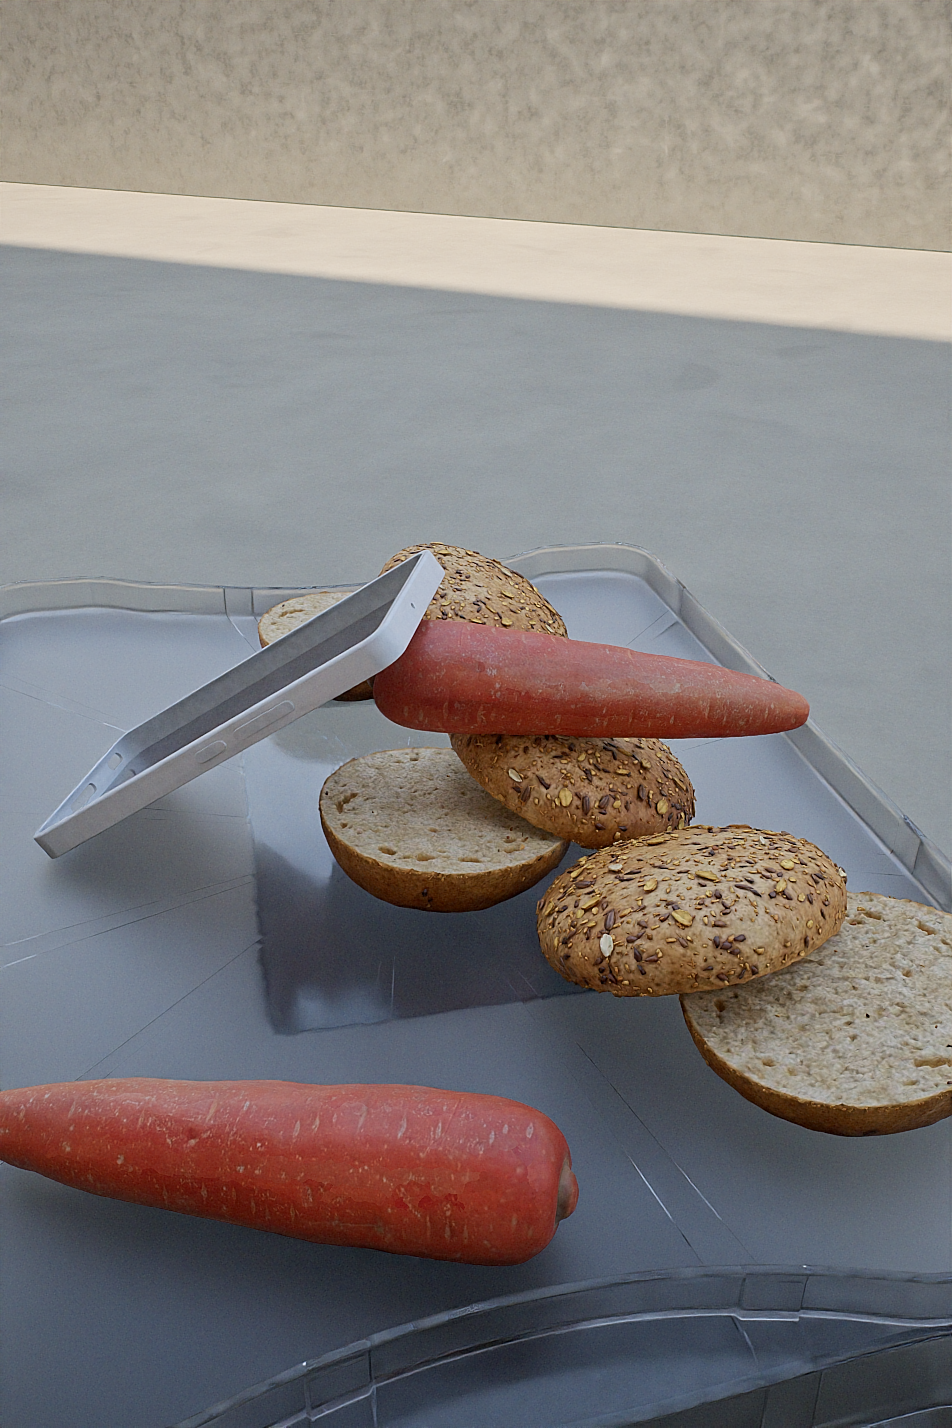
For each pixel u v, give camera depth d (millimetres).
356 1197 288
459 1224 284
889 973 368
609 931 353
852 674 939
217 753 411
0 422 1542
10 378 1749
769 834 392
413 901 411
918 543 1198
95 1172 303
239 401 1651
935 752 835
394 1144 290
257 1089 309
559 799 423
